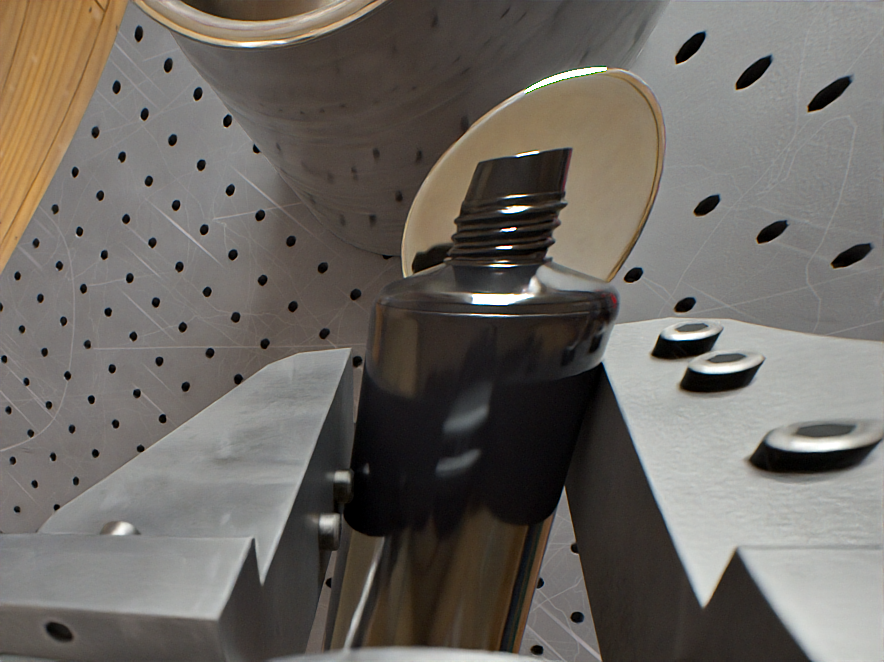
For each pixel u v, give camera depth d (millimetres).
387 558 107
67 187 418
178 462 93
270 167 363
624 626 73
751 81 296
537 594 329
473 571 103
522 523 99
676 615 58
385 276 344
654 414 79
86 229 416
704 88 293
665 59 297
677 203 295
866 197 280
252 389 110
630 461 75
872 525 58
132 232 403
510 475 94
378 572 110
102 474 431
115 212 406
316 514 94
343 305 354
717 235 291
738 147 289
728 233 290
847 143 281
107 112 401
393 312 92
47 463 448
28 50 1321
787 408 74
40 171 1341
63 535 69
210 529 76
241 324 379
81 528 82
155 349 404
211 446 95
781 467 65
